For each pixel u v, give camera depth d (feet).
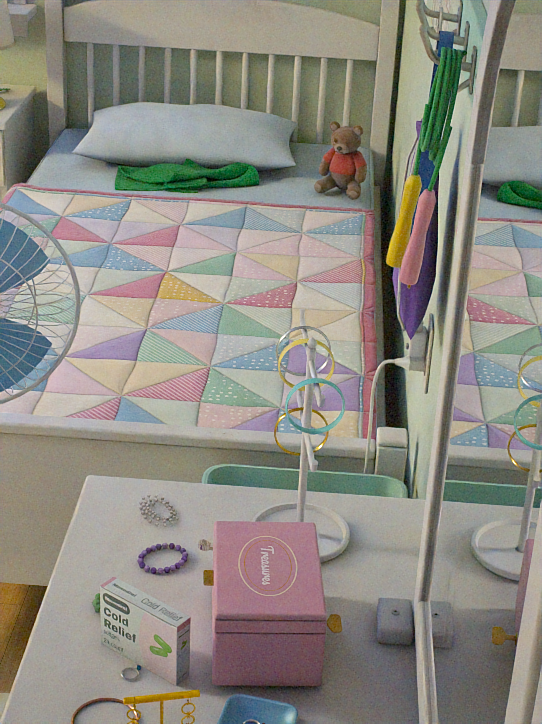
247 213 11.276
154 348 8.949
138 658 4.633
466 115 6.004
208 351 8.947
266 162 12.096
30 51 13.262
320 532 5.391
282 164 12.091
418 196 5.529
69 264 6.629
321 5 12.884
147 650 4.586
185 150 12.100
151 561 5.193
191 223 11.019
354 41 12.835
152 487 5.665
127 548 5.263
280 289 9.914
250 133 12.219
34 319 9.258
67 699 4.476
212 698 4.514
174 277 10.017
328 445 7.477
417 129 6.174
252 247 10.619
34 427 7.526
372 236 10.927
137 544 5.290
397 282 6.393
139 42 12.966
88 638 4.763
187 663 4.572
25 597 9.163
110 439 7.533
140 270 10.104
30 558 7.966
